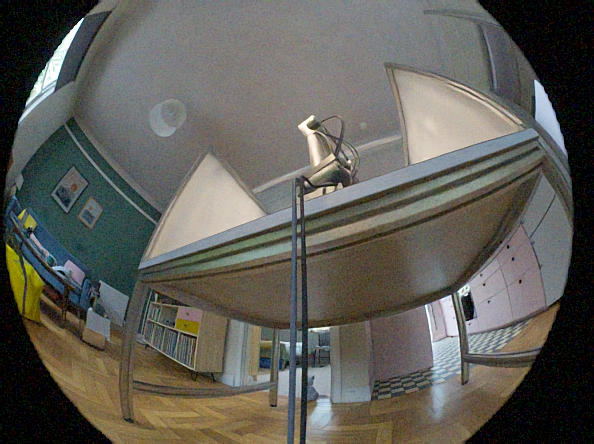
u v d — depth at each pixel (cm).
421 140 84.2
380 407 53.5
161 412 29.4
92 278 155.8
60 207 114.0
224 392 56.2
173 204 79.6
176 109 152.6
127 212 260.3
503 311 63.9
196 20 95.3
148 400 34.0
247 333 156.0
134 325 39.9
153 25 78.4
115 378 33.6
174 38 107.3
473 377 27.3
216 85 170.4
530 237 40.0
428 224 20.2
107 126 176.0
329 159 36.3
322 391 113.6
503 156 12.6
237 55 143.1
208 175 114.0
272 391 85.7
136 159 241.2
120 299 190.3
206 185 109.7
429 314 294.9
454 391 28.5
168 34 99.4
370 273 43.9
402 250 34.9
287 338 435.7
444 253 37.6
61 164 111.9
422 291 68.3
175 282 42.7
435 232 29.8
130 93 148.3
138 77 133.8
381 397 69.5
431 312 294.7
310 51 141.1
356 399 74.8
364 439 24.4
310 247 24.4
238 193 142.4
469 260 44.9
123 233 242.8
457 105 36.7
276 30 121.0
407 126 95.7
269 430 41.2
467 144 41.7
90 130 166.8
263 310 81.4
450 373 55.0
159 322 167.7
